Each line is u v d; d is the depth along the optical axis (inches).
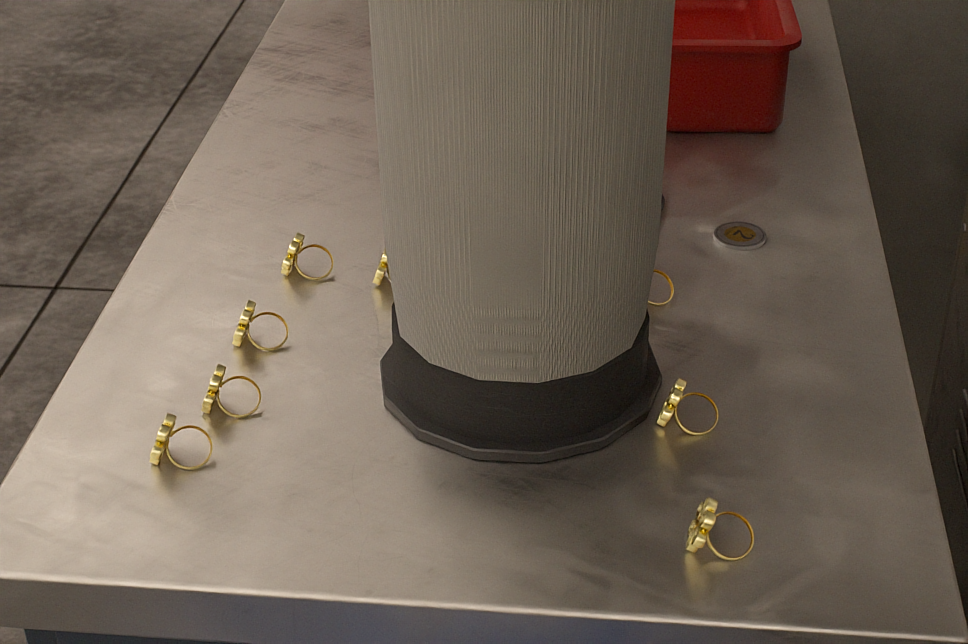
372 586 23.19
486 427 25.68
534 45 21.73
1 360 96.00
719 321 29.28
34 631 25.35
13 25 142.86
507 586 23.16
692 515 24.49
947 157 62.83
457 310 24.54
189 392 27.51
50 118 125.72
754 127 35.84
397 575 23.39
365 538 24.12
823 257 31.25
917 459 25.64
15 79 132.43
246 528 24.35
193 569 23.56
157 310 29.84
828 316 29.38
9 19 144.13
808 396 27.19
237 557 23.78
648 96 23.24
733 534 24.10
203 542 24.08
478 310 24.31
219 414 26.94
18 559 23.80
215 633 23.70
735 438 26.18
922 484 25.08
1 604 23.85
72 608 23.74
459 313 24.55
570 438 25.85
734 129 35.93
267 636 23.61
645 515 24.51
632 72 22.70
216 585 23.26
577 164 22.96
